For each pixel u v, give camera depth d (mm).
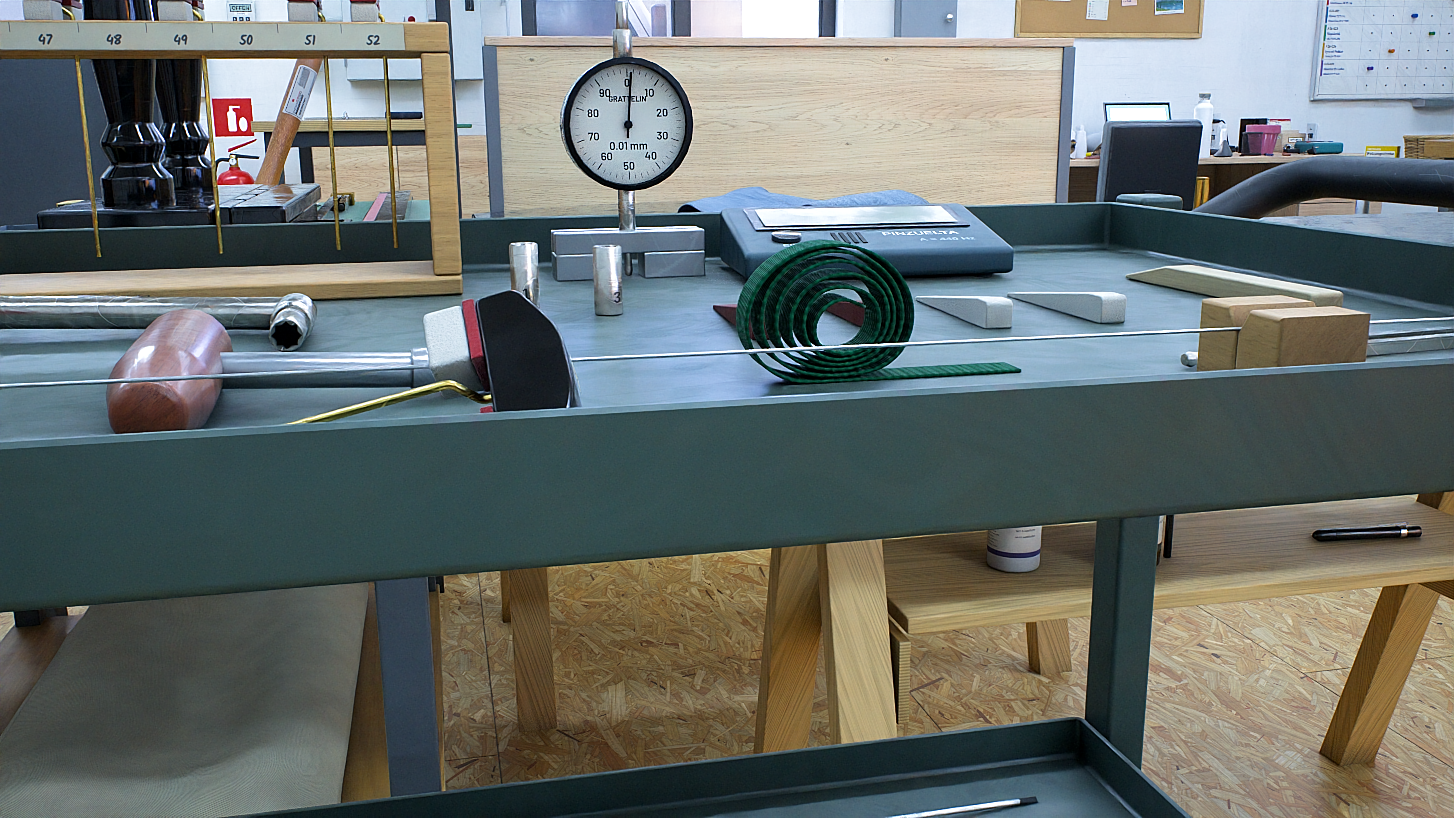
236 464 209
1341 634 2336
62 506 205
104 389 362
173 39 504
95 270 602
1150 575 735
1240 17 6020
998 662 2231
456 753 1931
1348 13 6108
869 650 1281
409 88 5285
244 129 5181
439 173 538
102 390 361
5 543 204
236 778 1135
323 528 215
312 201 1169
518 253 493
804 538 235
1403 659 1783
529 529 223
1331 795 1789
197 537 210
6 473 202
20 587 206
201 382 297
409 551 219
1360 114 6272
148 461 206
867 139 2943
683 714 2049
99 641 1465
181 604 1570
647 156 584
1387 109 6298
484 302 261
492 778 1857
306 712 1275
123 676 1391
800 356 402
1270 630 2357
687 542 230
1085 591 1359
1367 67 6191
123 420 278
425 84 529
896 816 705
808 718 1594
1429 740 1942
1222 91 6084
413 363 342
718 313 490
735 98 2856
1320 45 6114
